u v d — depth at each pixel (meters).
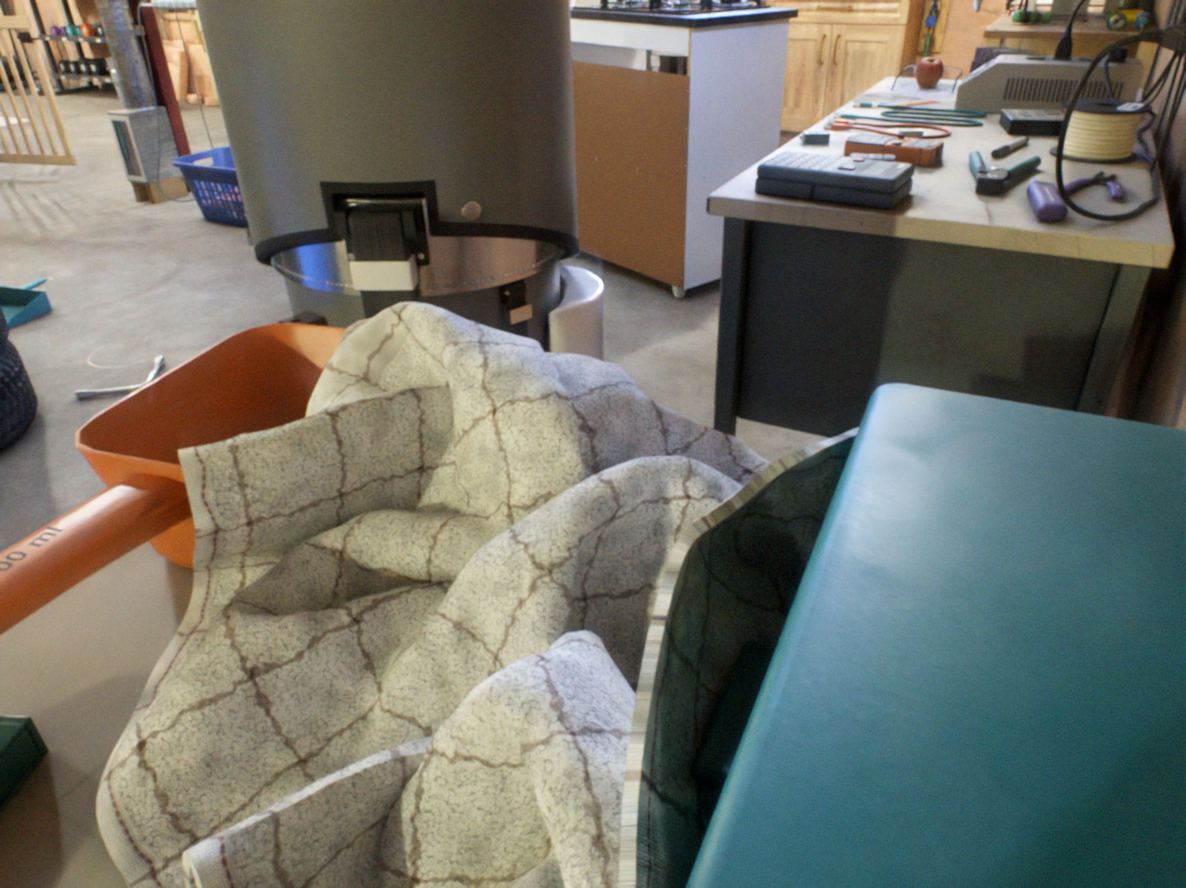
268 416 0.412
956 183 1.194
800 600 0.178
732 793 0.138
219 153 3.934
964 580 0.181
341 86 0.568
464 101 0.585
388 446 0.316
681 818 0.178
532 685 0.196
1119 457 0.222
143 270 3.271
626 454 0.311
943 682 0.156
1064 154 1.317
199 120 6.133
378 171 0.596
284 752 0.253
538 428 0.285
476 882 0.208
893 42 4.177
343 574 0.303
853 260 1.151
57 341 2.688
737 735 0.190
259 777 0.246
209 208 3.777
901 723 0.148
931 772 0.140
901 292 1.142
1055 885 0.123
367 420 0.307
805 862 0.126
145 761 0.238
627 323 2.724
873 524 0.199
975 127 1.534
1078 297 1.044
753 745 0.146
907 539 0.194
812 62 4.398
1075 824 0.131
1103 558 0.186
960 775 0.139
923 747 0.144
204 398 0.377
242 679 0.250
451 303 0.671
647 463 0.279
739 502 0.222
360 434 0.306
